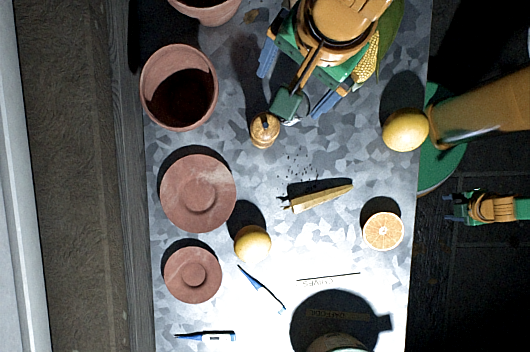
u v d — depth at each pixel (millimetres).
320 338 830
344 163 775
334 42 369
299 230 810
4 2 564
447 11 1433
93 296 658
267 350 870
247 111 773
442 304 1646
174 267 837
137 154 761
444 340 1678
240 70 760
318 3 338
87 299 660
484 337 1656
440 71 1474
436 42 1457
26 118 612
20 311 624
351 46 370
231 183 787
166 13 753
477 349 1669
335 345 759
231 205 796
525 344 1645
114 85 665
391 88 740
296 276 830
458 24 1438
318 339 832
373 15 309
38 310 650
